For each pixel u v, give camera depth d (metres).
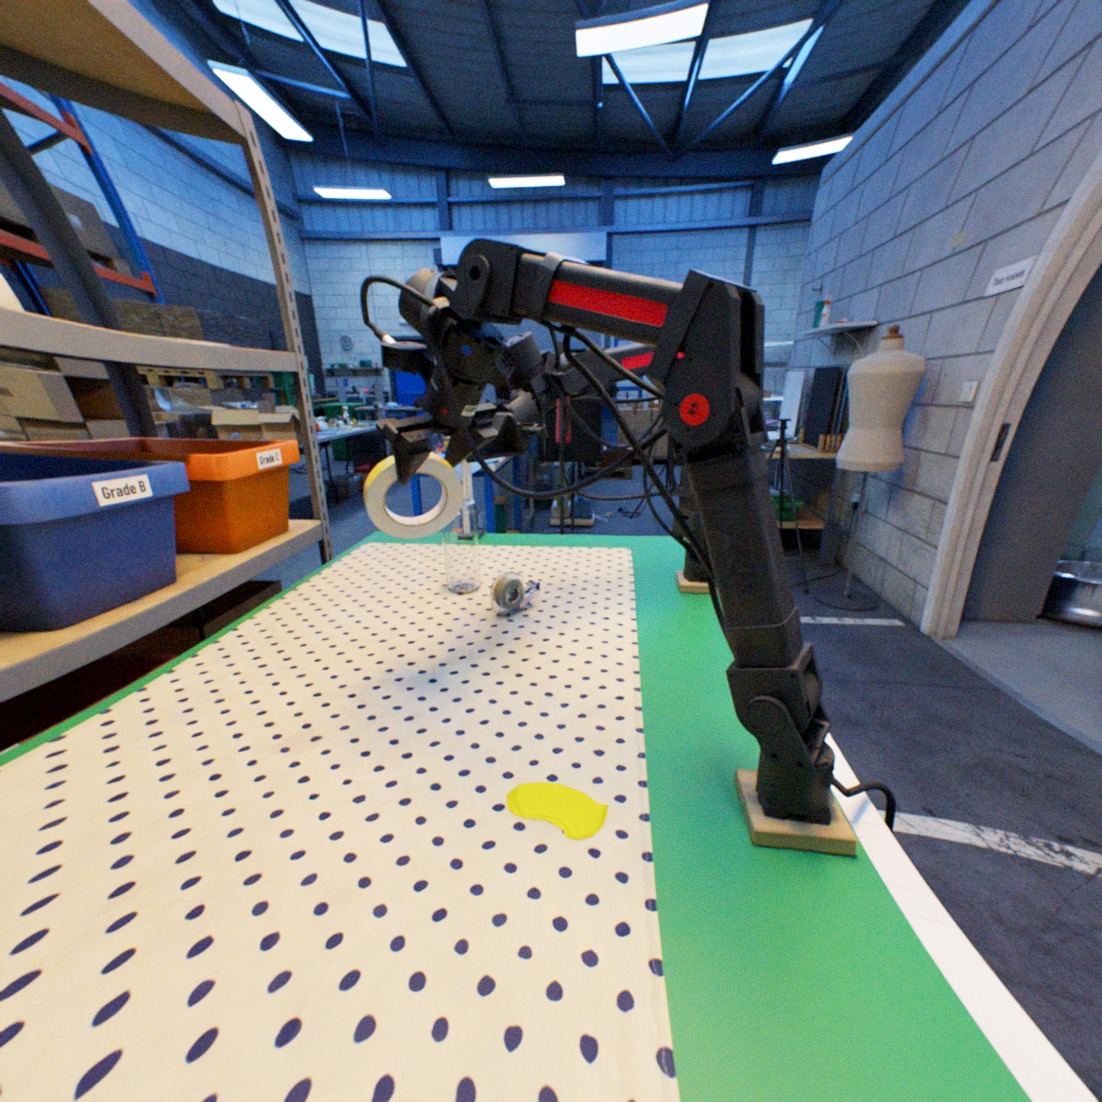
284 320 1.410
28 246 5.663
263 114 7.991
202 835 0.539
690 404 0.450
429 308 0.581
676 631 0.935
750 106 9.844
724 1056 0.374
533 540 1.465
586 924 0.442
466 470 1.443
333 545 4.733
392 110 10.723
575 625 0.959
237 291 9.920
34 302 6.822
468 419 0.650
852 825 0.542
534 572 1.222
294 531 1.451
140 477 0.963
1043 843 1.783
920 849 1.703
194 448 1.445
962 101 3.303
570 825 0.533
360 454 8.087
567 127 10.598
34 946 0.477
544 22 8.148
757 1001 0.399
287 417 5.202
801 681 0.476
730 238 11.129
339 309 12.221
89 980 0.446
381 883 0.480
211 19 9.576
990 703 2.422
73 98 1.334
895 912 0.463
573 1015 0.387
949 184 3.202
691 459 0.487
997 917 1.557
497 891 0.470
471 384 0.614
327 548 1.561
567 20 8.085
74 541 0.900
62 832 0.566
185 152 9.256
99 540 0.934
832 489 4.084
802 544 4.612
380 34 9.145
